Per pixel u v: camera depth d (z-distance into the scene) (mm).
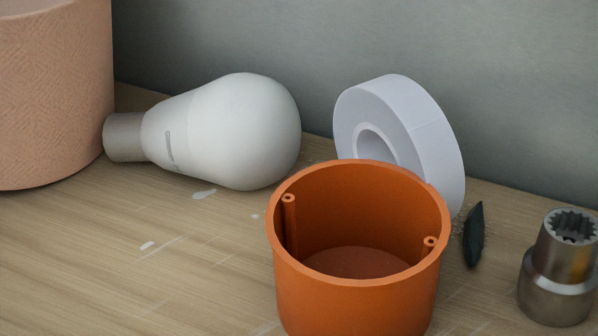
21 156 375
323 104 414
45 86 355
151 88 467
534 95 354
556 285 306
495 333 318
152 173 402
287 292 301
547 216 306
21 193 393
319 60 397
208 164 364
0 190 386
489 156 386
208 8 409
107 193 391
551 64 341
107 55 387
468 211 373
